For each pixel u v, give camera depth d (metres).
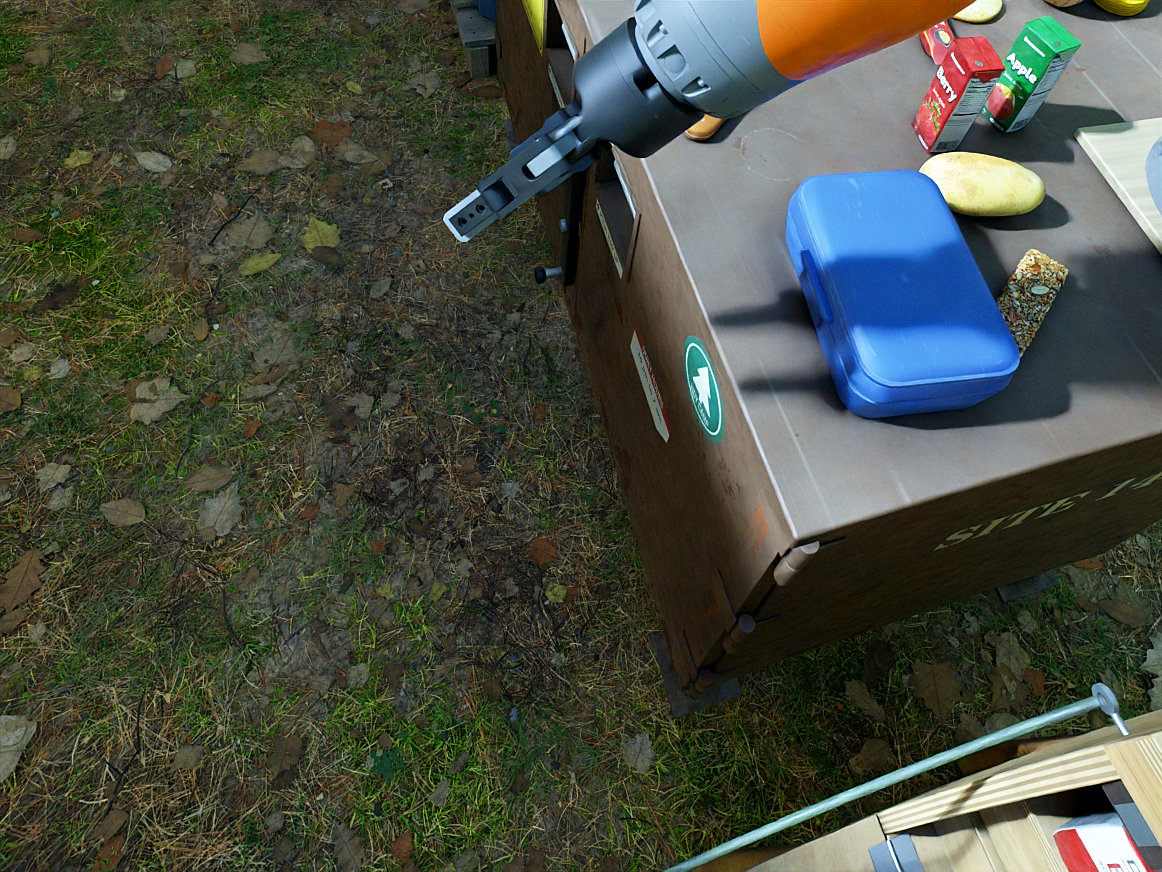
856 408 0.716
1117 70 1.041
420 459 1.535
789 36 0.459
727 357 0.750
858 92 0.974
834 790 1.310
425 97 2.064
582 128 0.519
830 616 1.093
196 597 1.378
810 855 0.673
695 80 0.489
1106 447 0.739
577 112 0.565
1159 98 1.018
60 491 1.453
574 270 1.453
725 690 1.363
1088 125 0.978
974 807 0.556
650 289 1.023
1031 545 1.139
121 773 1.249
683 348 0.937
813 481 0.692
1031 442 0.733
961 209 0.852
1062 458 0.728
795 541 0.667
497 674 1.350
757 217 0.849
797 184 0.881
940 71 0.885
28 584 1.372
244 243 1.769
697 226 0.834
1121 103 1.006
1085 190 0.916
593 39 0.985
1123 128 0.962
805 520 0.672
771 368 0.748
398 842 1.224
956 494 0.704
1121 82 1.029
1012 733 0.484
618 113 0.511
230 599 1.378
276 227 1.801
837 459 0.705
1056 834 0.545
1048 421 0.747
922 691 1.397
